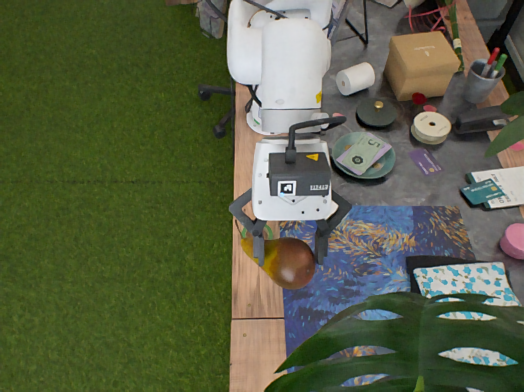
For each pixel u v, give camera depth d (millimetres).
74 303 1982
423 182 1210
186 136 2542
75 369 1841
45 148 2481
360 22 1604
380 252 1088
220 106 2674
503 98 1390
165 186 2355
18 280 2047
